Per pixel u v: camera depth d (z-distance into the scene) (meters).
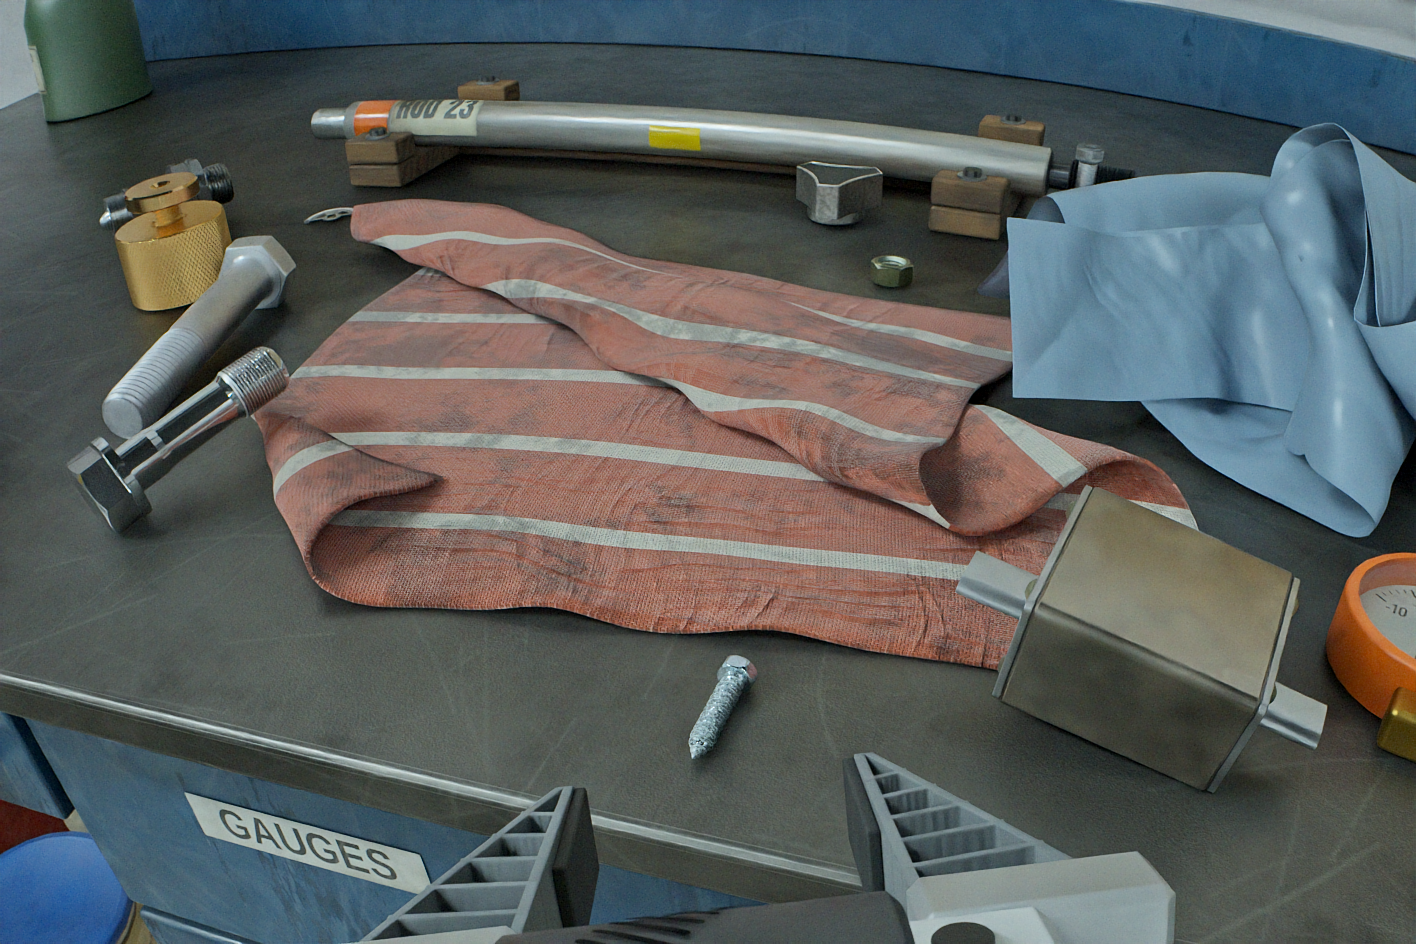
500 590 0.271
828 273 0.419
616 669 0.259
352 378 0.346
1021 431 0.318
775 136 0.460
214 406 0.291
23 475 0.309
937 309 0.397
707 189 0.483
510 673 0.256
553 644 0.264
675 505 0.303
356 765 0.236
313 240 0.438
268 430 0.312
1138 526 0.243
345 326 0.374
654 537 0.293
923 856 0.157
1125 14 0.629
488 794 0.233
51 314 0.394
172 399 0.332
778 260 0.426
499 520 0.294
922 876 0.147
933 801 0.174
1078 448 0.307
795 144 0.460
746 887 0.233
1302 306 0.303
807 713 0.253
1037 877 0.133
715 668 0.261
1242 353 0.357
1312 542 0.315
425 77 0.643
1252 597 0.238
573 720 0.247
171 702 0.244
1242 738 0.229
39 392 0.347
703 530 0.296
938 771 0.244
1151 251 0.340
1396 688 0.255
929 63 0.678
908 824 0.165
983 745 0.250
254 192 0.488
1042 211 0.345
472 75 0.643
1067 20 0.640
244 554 0.283
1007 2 0.639
